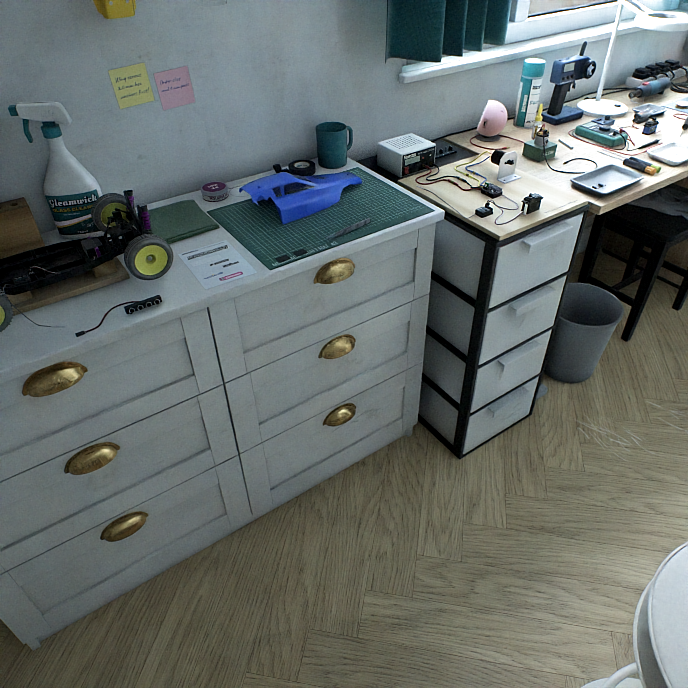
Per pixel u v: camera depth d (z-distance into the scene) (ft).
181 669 4.185
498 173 4.745
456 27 4.570
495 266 4.213
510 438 5.834
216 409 3.975
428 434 5.891
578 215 4.512
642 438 5.814
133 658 4.247
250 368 3.956
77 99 3.755
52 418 3.288
